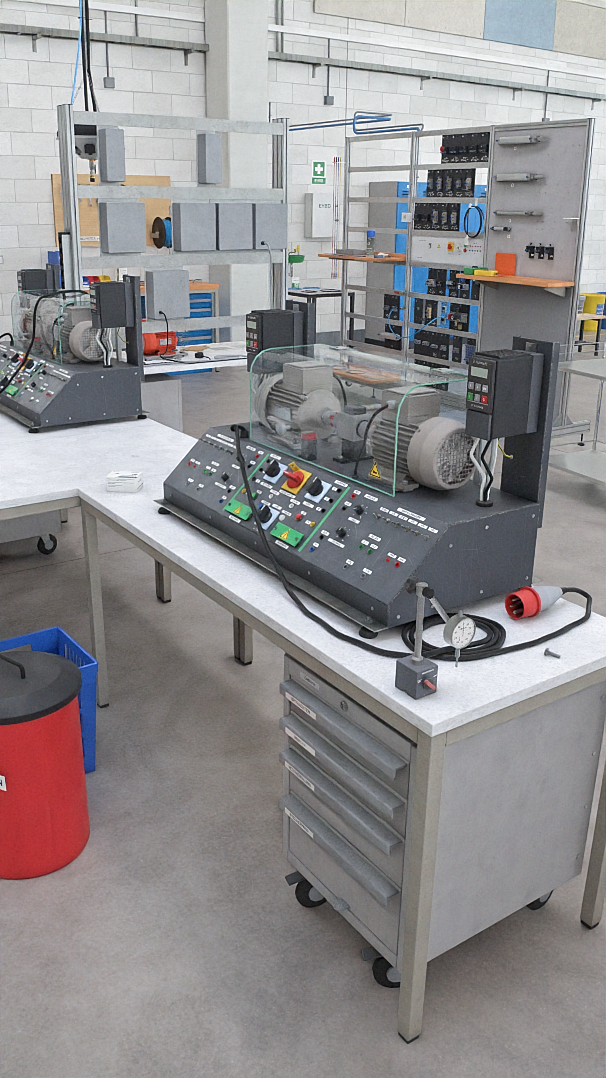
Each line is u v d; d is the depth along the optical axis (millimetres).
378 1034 1808
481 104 10765
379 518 1958
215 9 8367
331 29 9379
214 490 2394
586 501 5172
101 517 2649
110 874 2245
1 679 2152
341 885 1935
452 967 1975
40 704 2092
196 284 8689
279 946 2030
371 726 1726
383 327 10462
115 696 3069
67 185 4469
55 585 3955
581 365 5128
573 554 4375
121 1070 1720
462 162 6528
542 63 11114
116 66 8271
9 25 7542
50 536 4280
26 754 2107
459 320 6795
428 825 1603
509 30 10637
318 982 1934
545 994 1903
